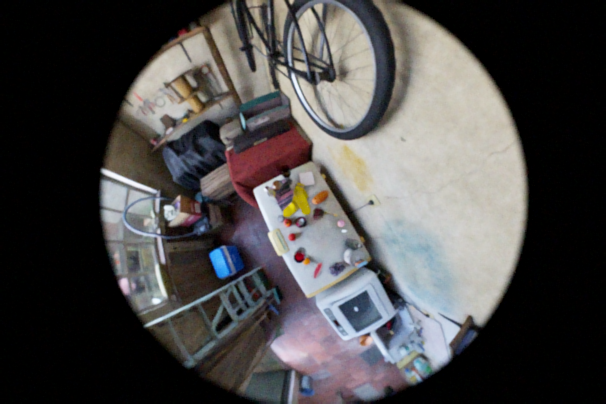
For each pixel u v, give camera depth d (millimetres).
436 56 92
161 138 800
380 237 802
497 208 108
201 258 1180
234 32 453
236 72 896
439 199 292
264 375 729
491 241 126
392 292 848
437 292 363
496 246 109
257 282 1329
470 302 166
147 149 708
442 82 125
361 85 343
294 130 1166
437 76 125
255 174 1054
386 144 417
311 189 1014
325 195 937
